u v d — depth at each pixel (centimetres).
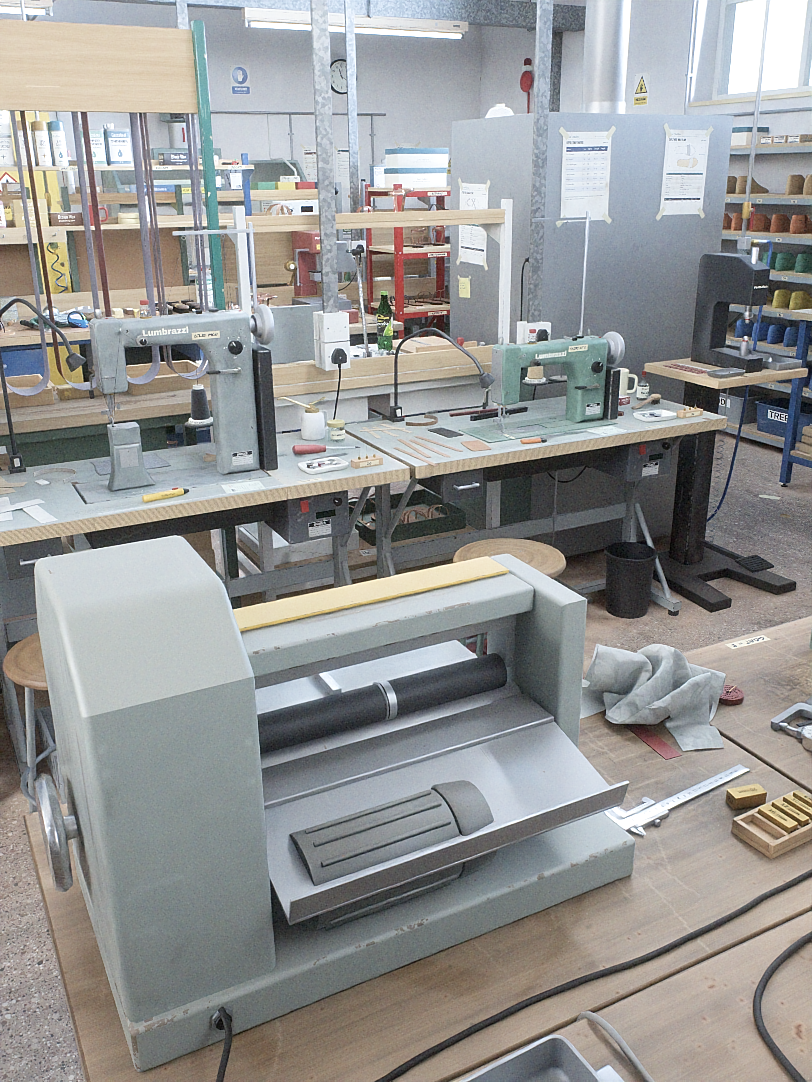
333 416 341.2
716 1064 77.1
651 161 357.5
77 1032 90.5
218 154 700.2
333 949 93.1
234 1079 85.6
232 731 80.5
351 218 314.8
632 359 382.2
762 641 168.2
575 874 104.9
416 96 790.9
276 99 740.9
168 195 509.4
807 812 116.2
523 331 349.2
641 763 130.5
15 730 266.2
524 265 352.9
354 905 92.0
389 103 782.4
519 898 101.9
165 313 303.3
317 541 363.4
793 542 430.2
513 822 94.7
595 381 321.0
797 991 83.9
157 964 84.3
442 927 97.9
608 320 370.9
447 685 112.0
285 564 359.2
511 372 305.2
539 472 314.9
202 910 84.7
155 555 89.1
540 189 332.5
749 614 360.9
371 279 568.9
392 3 617.3
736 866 111.0
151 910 82.3
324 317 307.0
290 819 96.0
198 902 84.3
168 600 81.1
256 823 84.5
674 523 396.5
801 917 92.2
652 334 382.9
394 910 97.9
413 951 97.0
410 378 340.9
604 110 360.5
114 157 469.2
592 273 360.8
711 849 113.8
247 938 88.0
